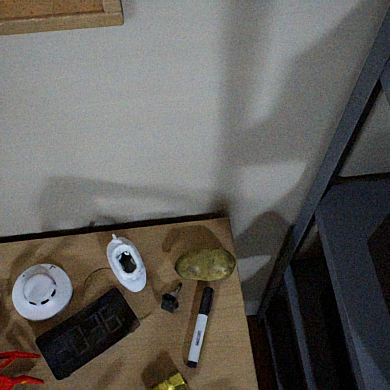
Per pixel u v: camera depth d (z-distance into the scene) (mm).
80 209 899
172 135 732
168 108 675
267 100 687
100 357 846
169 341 860
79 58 572
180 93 650
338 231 856
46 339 826
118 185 841
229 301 892
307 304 1186
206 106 682
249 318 1702
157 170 814
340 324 1047
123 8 518
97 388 825
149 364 842
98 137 713
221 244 939
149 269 916
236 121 722
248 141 773
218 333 867
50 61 571
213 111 693
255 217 1030
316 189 869
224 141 764
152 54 582
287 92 677
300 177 900
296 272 1221
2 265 915
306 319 1171
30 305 859
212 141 760
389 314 781
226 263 875
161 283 905
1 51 548
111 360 844
